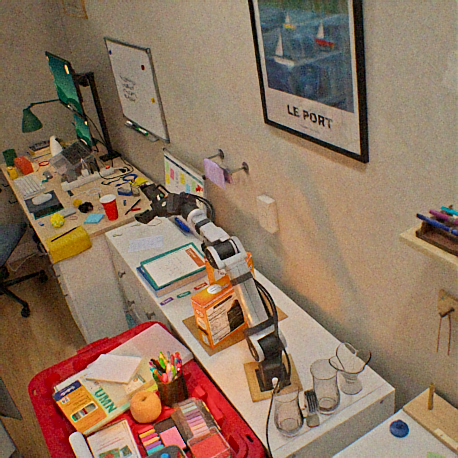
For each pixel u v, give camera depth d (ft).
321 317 6.048
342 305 5.542
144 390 4.873
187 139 7.534
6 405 7.018
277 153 5.536
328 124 4.555
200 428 4.590
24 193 9.661
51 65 10.009
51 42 11.250
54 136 10.908
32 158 11.138
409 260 4.333
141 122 8.918
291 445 4.391
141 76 8.087
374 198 4.434
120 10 7.927
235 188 6.758
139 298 7.427
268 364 4.798
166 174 8.002
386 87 3.826
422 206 3.968
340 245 5.154
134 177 9.675
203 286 6.504
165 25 6.730
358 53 3.856
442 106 3.446
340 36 3.990
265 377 4.814
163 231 7.816
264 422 4.641
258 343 4.790
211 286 5.472
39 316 10.549
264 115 5.367
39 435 7.923
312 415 4.452
